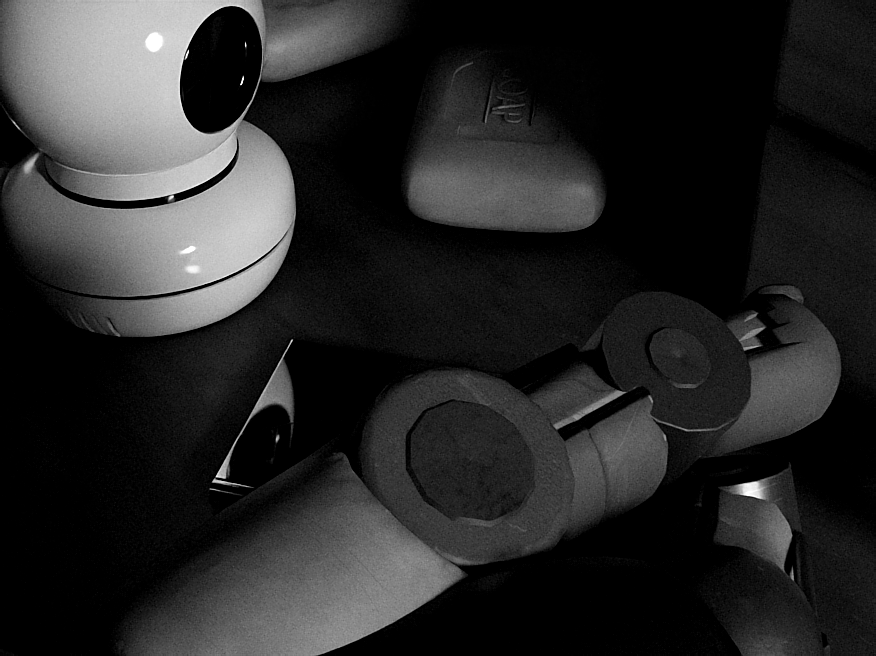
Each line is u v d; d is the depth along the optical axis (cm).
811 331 15.5
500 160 38.8
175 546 12.1
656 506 16.5
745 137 44.7
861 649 27.1
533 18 53.1
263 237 35.9
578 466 13.5
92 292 34.8
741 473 16.0
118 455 32.6
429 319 36.8
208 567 11.4
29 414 33.9
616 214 40.9
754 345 15.3
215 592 11.1
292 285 38.3
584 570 12.0
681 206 41.2
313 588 11.1
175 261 34.4
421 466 12.7
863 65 28.7
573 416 13.9
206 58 33.5
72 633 28.0
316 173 43.5
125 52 31.7
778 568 12.6
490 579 11.9
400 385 13.2
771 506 15.5
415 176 39.2
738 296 37.2
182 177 35.0
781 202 32.1
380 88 48.4
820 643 12.5
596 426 13.8
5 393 34.7
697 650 11.5
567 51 44.3
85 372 35.3
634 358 14.5
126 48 31.7
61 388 34.8
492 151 39.1
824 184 30.7
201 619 10.9
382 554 11.6
